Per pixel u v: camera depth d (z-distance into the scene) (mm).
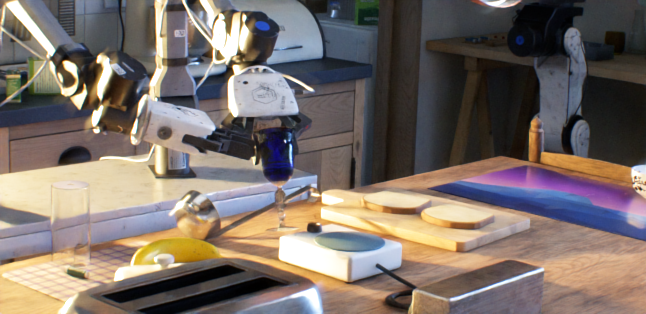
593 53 4997
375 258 2035
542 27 4495
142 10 3942
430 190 2602
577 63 4648
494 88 5784
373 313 1882
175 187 2453
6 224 2162
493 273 1749
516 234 2314
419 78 5402
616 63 4976
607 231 2348
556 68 4693
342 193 2478
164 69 2504
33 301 1867
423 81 5423
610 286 2041
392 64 5451
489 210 2396
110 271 2013
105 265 2041
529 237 2298
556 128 4704
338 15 5902
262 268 1430
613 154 5549
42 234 2195
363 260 2015
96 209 2279
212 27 2285
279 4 4272
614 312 1920
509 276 1739
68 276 1979
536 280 1770
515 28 4505
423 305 1666
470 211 2335
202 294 1342
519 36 4497
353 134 4261
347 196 2457
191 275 1404
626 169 2749
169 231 2248
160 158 2529
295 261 2071
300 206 2445
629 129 5484
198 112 2023
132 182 2476
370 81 5604
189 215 2160
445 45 5324
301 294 1358
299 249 2062
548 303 1952
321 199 2501
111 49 4241
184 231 2184
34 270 2000
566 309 1927
